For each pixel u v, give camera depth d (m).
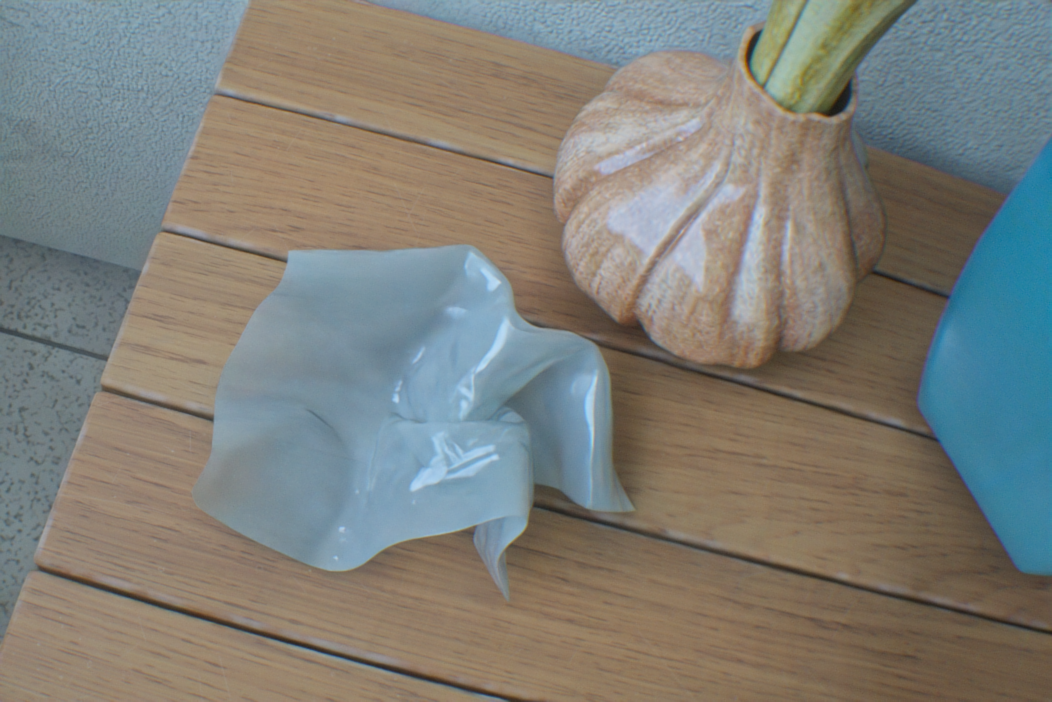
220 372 0.643
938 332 0.567
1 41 0.963
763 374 0.640
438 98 0.727
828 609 0.576
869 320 0.655
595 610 0.581
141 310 0.661
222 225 0.685
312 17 0.757
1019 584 0.577
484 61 0.741
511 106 0.724
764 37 0.512
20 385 1.162
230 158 0.706
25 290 1.210
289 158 0.706
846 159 0.536
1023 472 0.534
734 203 0.552
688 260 0.563
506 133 0.715
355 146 0.710
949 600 0.575
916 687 0.554
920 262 0.674
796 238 0.547
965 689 0.551
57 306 1.201
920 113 0.714
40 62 0.973
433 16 0.801
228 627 0.582
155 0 0.870
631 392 0.636
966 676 0.554
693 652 0.569
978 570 0.582
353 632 0.579
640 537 0.599
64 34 0.934
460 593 0.587
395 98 0.727
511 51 0.745
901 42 0.671
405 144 0.711
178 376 0.642
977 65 0.660
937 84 0.687
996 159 0.719
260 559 0.596
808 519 0.600
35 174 1.122
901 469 0.611
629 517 0.603
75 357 1.175
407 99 0.726
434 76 0.735
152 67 0.939
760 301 0.555
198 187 0.697
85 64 0.959
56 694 0.565
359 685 0.567
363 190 0.696
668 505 0.606
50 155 1.088
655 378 0.640
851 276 0.560
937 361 0.578
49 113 1.032
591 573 0.590
